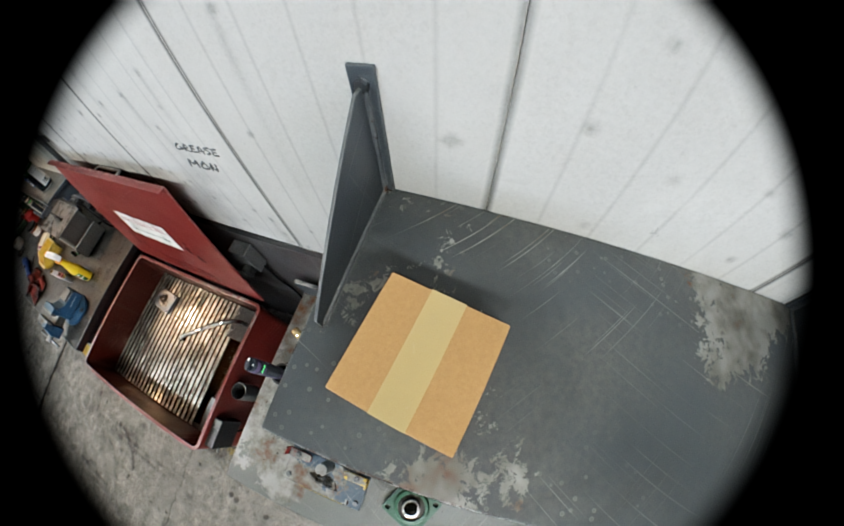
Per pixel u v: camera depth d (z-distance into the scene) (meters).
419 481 0.270
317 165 0.430
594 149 0.263
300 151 0.412
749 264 0.291
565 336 0.322
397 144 0.346
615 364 0.304
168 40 0.279
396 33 0.228
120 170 0.680
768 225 0.234
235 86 0.329
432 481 0.269
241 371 1.005
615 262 0.356
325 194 0.495
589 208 0.331
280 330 1.201
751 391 0.270
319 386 0.313
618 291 0.340
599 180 0.291
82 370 1.814
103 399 1.720
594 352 0.312
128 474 1.501
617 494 0.247
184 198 0.725
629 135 0.235
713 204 0.252
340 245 0.333
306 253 0.774
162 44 0.286
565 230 0.380
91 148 0.632
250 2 0.225
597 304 0.335
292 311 1.772
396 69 0.260
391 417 0.250
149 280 1.245
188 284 1.285
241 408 1.043
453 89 0.261
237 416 1.026
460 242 0.379
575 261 0.360
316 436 0.291
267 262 0.991
